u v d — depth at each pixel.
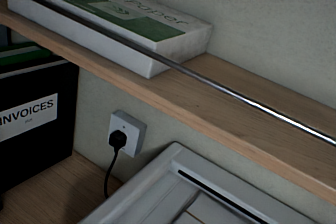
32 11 0.446
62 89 0.692
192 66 0.467
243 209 0.554
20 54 0.646
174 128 0.651
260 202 0.560
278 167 0.313
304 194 0.553
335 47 0.439
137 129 0.664
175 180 0.593
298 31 0.456
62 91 0.695
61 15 0.420
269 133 0.351
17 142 0.654
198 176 0.581
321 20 0.435
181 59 0.455
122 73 0.386
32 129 0.673
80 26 0.411
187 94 0.382
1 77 0.567
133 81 0.375
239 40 0.507
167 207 0.531
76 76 0.710
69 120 0.766
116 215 0.472
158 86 0.381
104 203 0.468
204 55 0.524
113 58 0.404
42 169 0.769
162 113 0.653
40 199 0.702
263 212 0.541
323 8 0.428
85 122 0.800
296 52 0.468
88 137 0.817
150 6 0.505
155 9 0.496
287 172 0.310
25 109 0.628
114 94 0.705
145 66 0.382
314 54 0.457
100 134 0.787
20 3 0.453
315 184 0.300
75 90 0.731
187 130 0.635
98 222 0.438
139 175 0.537
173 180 0.592
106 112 0.743
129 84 0.375
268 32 0.478
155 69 0.394
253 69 0.513
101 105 0.743
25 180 0.735
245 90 0.440
